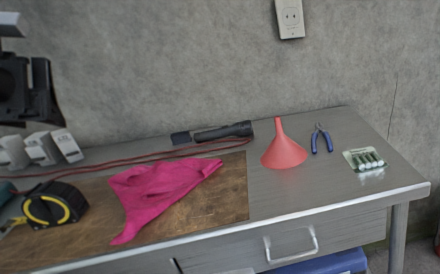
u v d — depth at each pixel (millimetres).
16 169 752
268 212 537
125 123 856
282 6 791
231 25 809
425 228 1487
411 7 922
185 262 548
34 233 525
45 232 526
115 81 797
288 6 796
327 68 944
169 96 854
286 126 884
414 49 995
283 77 919
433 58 1031
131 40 762
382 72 1004
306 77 940
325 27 881
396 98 1069
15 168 750
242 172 665
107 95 808
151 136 895
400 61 1002
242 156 732
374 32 929
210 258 560
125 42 760
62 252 479
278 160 673
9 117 412
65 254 474
